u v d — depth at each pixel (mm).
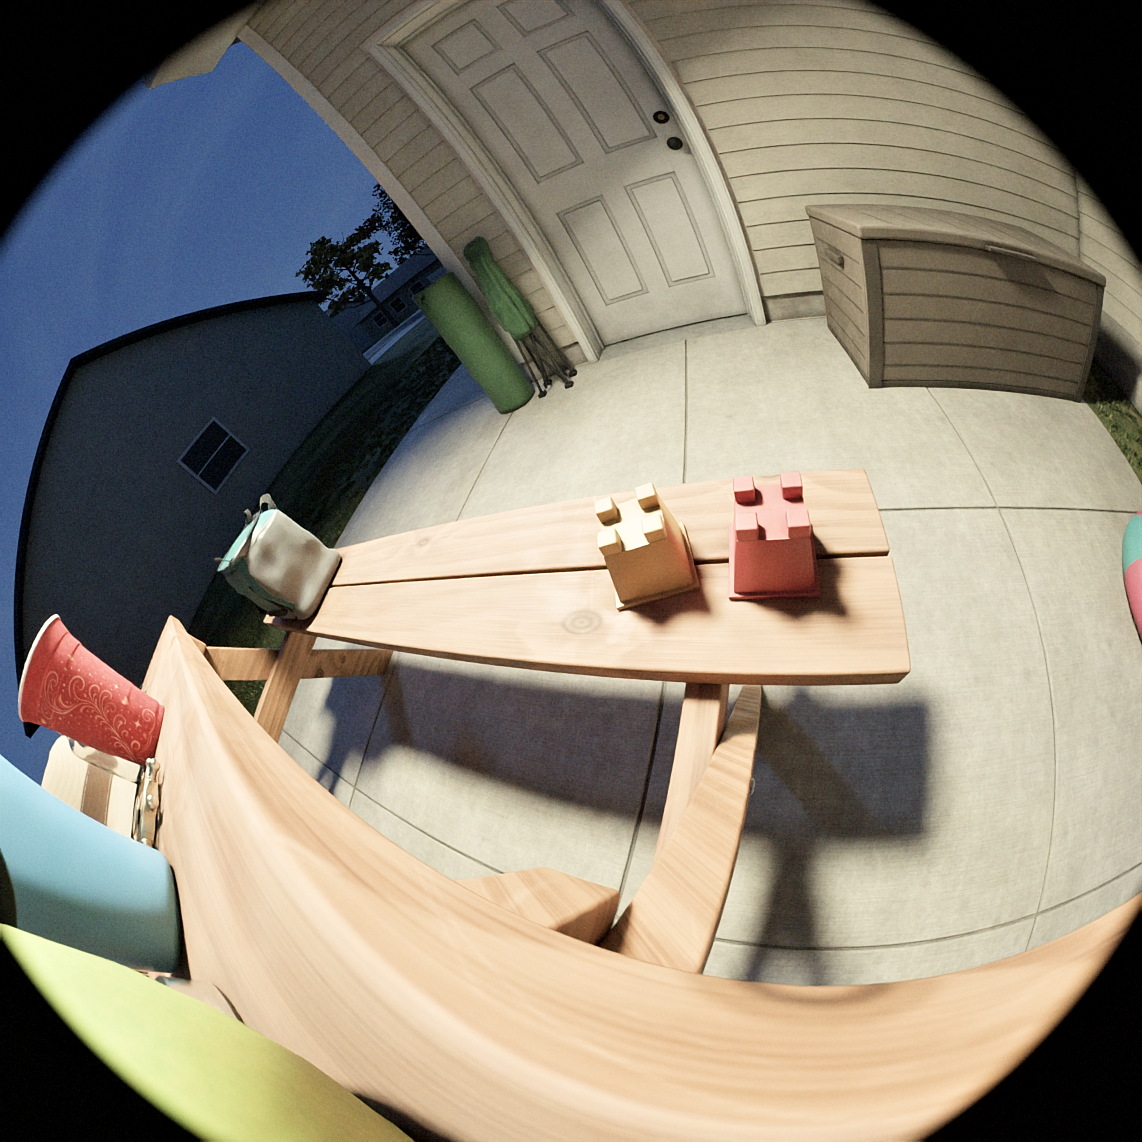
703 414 1153
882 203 555
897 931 273
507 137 817
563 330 1638
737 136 583
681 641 344
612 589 414
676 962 79
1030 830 195
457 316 1387
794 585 301
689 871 134
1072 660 259
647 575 359
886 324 657
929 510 617
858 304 703
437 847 781
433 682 1088
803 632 289
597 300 1555
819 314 1161
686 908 108
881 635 249
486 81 531
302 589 736
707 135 621
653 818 626
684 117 564
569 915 82
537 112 689
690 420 1167
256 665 823
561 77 516
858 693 554
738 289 1295
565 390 1708
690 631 345
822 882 410
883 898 329
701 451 1067
